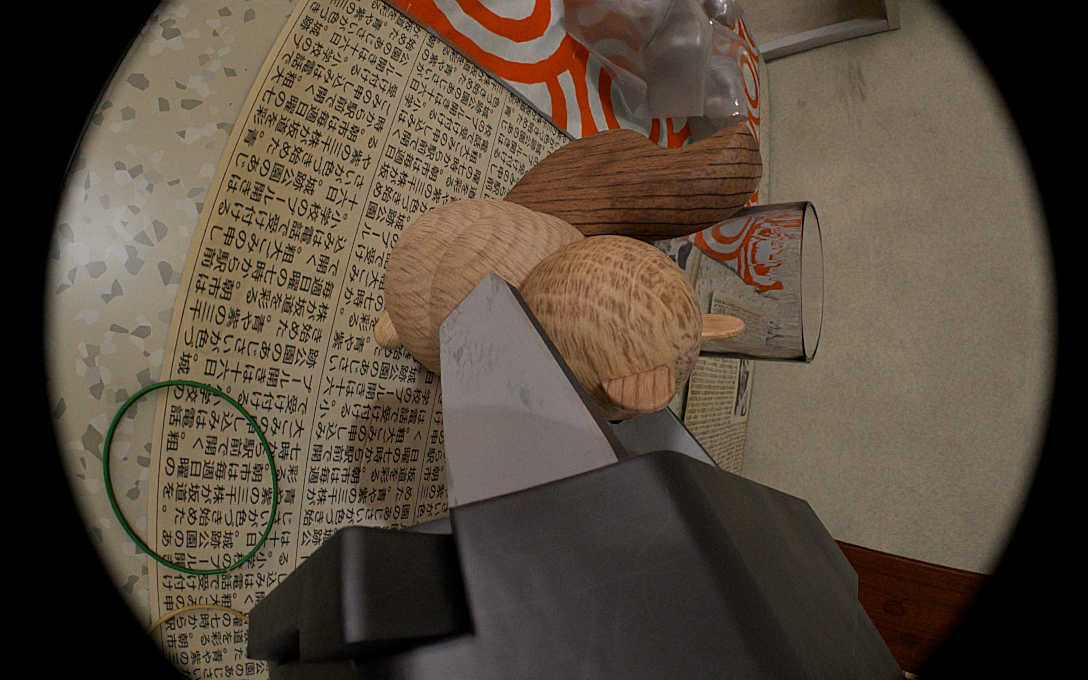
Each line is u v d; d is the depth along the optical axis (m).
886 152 0.404
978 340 0.303
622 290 0.076
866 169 0.421
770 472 0.436
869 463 0.360
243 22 0.093
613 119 0.233
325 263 0.123
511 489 0.054
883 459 0.350
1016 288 0.279
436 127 0.148
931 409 0.326
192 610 0.088
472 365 0.074
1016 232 0.283
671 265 0.085
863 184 0.422
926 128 0.367
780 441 0.437
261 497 0.108
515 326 0.070
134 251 0.081
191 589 0.089
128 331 0.081
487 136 0.167
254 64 0.098
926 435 0.324
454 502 0.060
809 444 0.412
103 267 0.075
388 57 0.131
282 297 0.113
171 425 0.090
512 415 0.060
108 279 0.076
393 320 0.131
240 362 0.105
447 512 0.161
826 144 0.465
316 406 0.123
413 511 0.149
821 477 0.393
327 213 0.122
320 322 0.123
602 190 0.116
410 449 0.149
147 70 0.076
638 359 0.076
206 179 0.094
